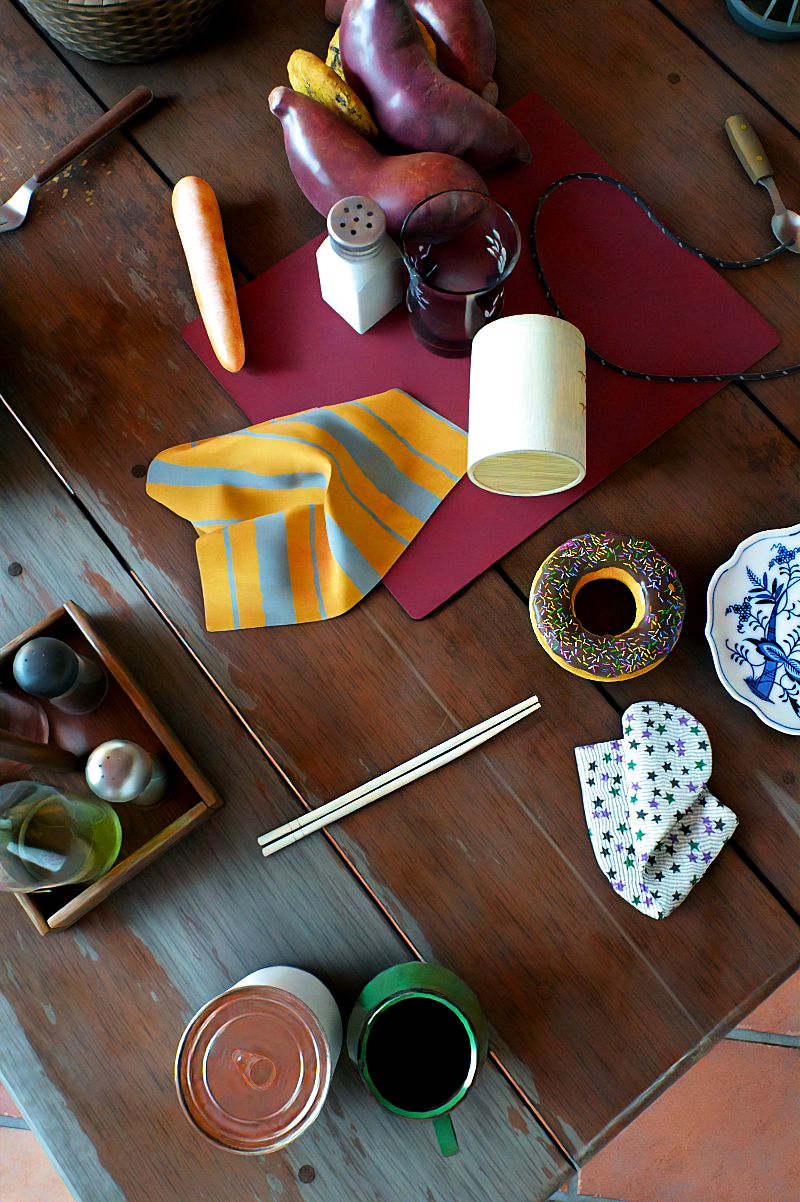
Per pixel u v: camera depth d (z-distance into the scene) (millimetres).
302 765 649
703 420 712
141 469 704
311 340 727
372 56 683
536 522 688
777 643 660
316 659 667
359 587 671
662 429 707
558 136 774
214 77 794
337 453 669
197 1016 504
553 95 788
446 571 679
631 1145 1284
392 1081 578
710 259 740
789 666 655
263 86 792
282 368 721
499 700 659
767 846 632
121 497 699
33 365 728
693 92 788
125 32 751
